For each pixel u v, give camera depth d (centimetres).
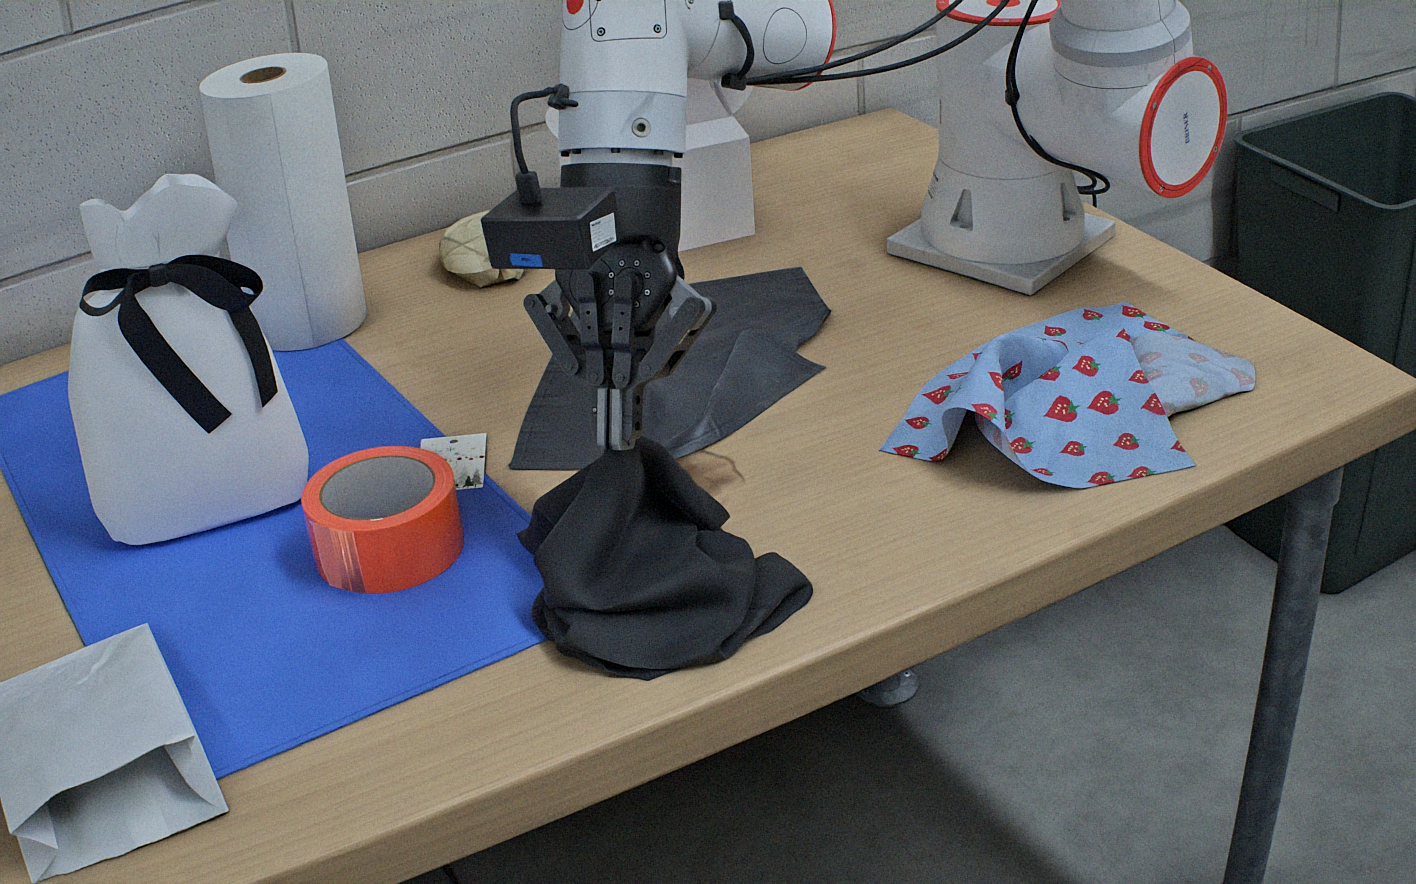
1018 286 142.5
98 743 92.9
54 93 137.6
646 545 109.9
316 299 140.2
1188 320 136.9
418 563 110.7
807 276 147.7
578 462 123.7
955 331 137.6
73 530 119.8
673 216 102.6
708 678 101.7
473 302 148.0
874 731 207.7
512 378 135.5
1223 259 223.3
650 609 105.4
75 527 120.2
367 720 100.1
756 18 105.1
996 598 109.2
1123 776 196.8
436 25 153.6
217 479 115.7
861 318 140.5
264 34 145.5
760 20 105.3
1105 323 136.3
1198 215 217.0
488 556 113.9
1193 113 128.8
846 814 195.4
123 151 143.3
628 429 104.4
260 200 134.7
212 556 115.8
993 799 195.5
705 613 105.1
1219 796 192.1
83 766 90.9
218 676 104.1
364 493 117.0
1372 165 226.0
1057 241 144.2
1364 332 199.7
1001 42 135.7
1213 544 236.0
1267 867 181.2
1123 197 208.4
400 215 160.3
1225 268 224.3
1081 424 122.1
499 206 97.0
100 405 110.7
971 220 145.2
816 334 138.6
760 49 106.3
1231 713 204.6
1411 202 189.7
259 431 115.7
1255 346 132.5
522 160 95.1
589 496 105.6
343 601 110.4
